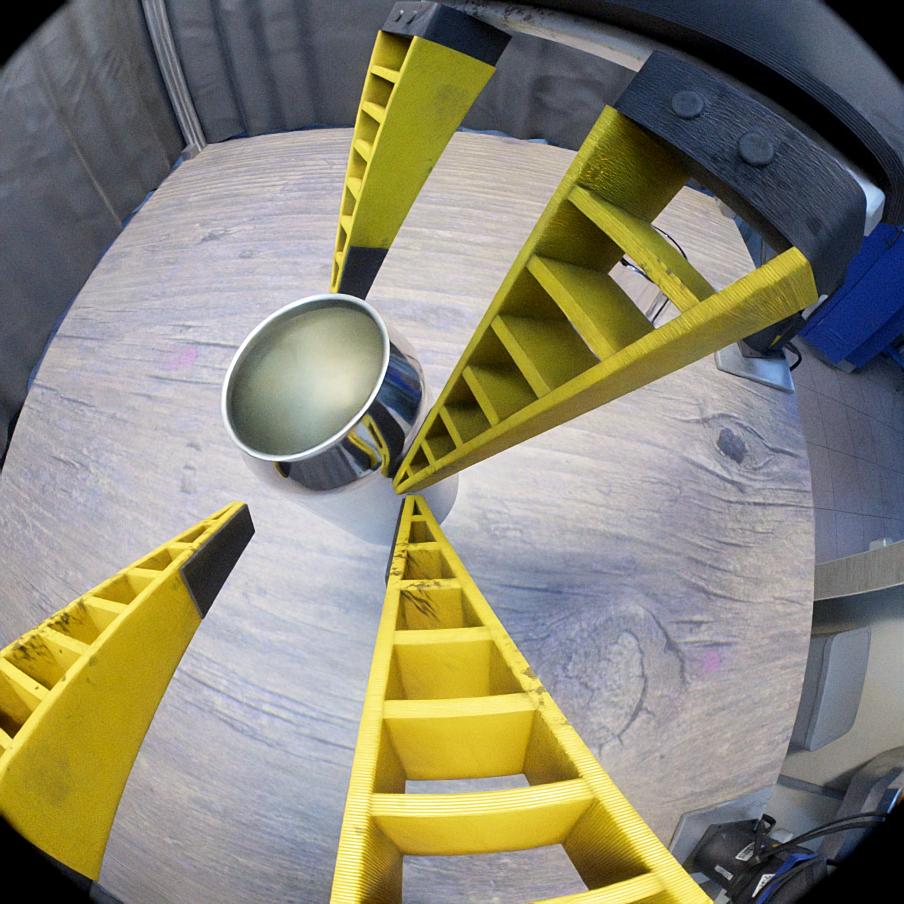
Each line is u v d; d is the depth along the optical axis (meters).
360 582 0.316
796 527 0.335
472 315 0.416
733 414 0.384
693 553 0.328
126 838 0.166
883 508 1.152
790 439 0.376
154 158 0.502
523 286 0.062
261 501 0.338
